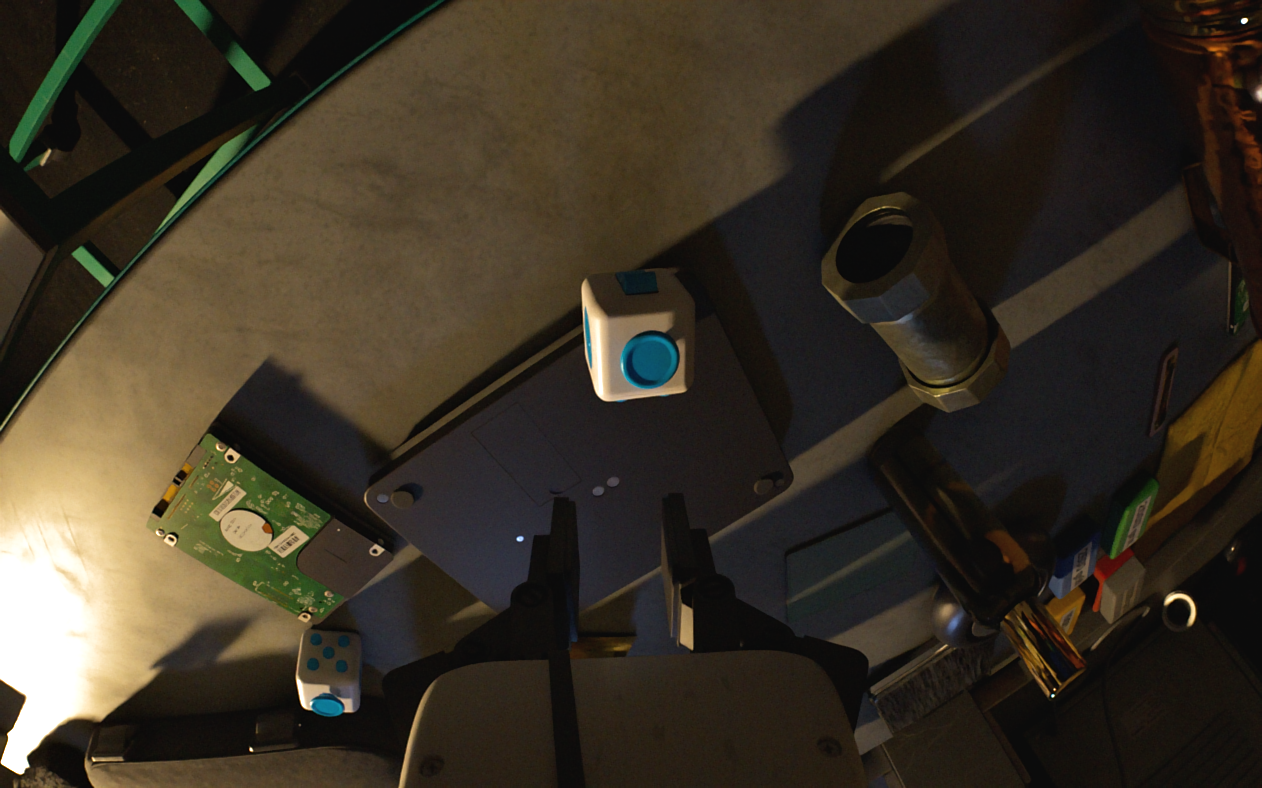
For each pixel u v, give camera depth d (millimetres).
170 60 743
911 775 581
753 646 155
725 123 202
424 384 230
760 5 181
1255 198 173
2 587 222
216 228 176
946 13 193
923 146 224
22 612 234
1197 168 263
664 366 184
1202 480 509
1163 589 626
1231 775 495
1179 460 451
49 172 751
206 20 594
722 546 329
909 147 223
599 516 266
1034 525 398
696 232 223
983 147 231
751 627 161
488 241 206
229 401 211
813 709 121
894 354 283
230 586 261
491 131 185
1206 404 416
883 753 645
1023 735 712
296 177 176
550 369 219
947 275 210
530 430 232
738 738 114
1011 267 272
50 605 238
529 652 147
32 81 656
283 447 228
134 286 176
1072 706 699
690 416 247
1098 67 218
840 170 222
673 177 209
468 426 224
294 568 252
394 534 268
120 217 846
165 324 187
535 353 235
